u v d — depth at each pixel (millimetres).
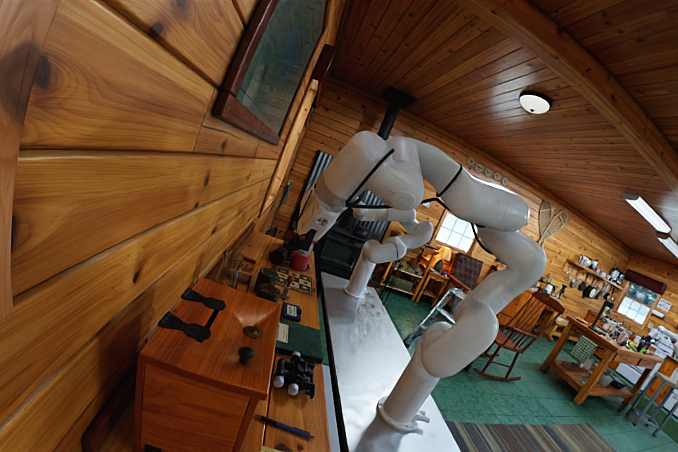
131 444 361
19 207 151
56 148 176
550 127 2426
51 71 139
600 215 4328
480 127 3415
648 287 4755
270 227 4258
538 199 4714
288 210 4230
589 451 1853
